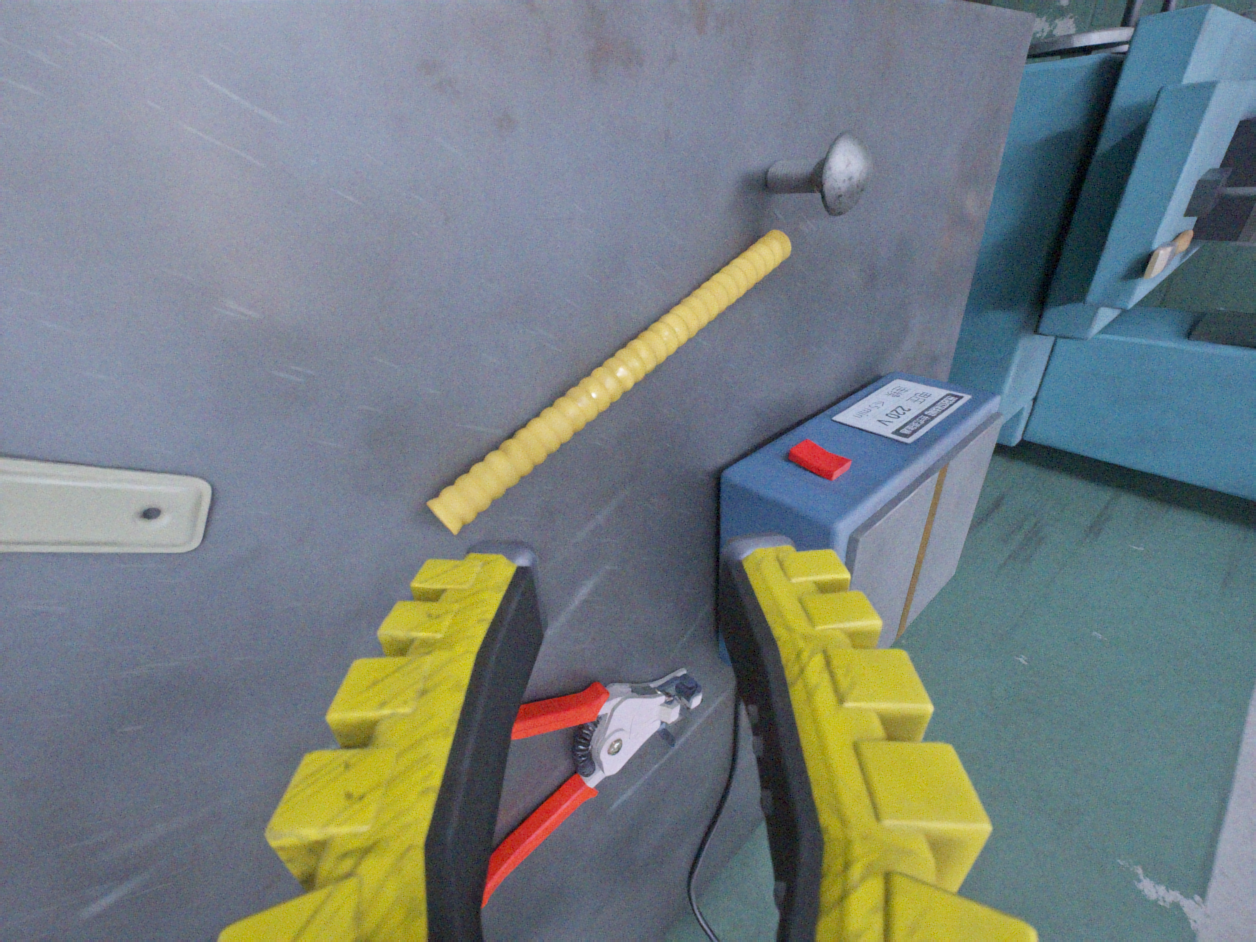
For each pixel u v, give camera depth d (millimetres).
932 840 56
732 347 278
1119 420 1064
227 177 129
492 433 202
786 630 79
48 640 138
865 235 324
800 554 92
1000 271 934
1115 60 755
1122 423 1063
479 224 172
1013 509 1116
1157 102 595
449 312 175
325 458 166
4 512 121
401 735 66
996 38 343
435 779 62
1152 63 682
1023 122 834
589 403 208
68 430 126
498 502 215
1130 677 767
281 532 165
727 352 277
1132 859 582
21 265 113
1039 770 669
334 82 136
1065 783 653
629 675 325
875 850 53
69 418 126
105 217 118
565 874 360
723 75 214
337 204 145
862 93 274
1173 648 802
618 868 412
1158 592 896
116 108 114
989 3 1668
